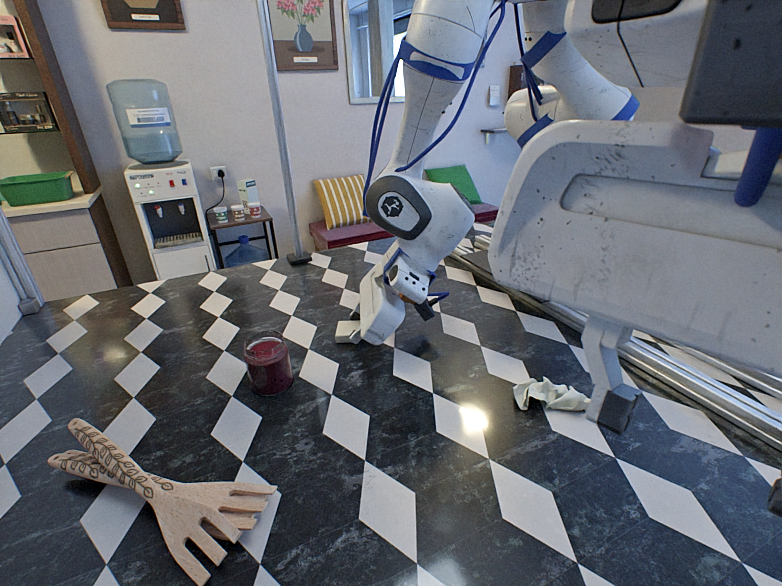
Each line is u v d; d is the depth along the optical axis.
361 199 2.836
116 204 2.373
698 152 0.138
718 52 0.072
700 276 0.139
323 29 2.490
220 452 0.541
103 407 0.628
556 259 0.173
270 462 0.524
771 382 0.599
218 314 0.885
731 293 0.134
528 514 0.449
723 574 0.388
